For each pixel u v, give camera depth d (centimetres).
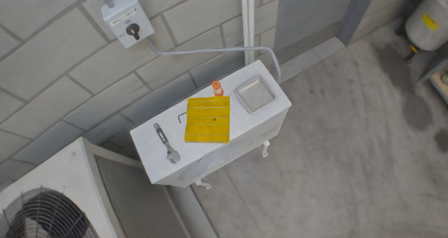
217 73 126.2
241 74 102.7
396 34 198.3
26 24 46.9
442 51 181.7
